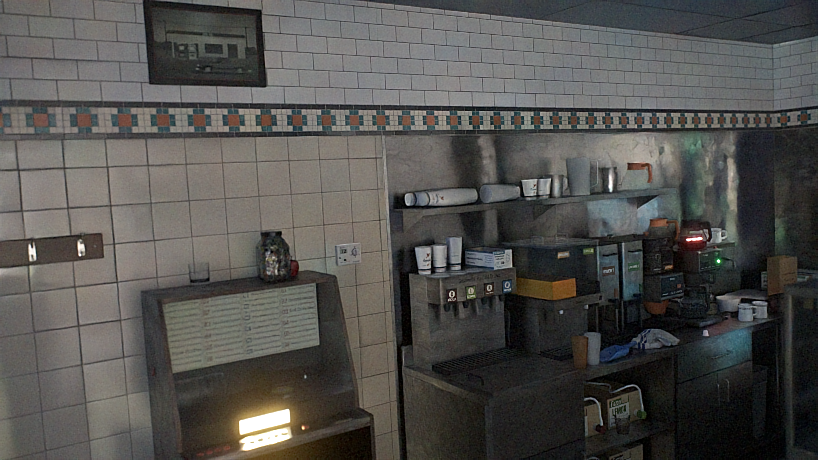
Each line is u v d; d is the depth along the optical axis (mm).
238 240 3020
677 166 4659
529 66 3907
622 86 4334
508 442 2973
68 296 2661
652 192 4121
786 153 5214
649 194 4107
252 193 3048
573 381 3154
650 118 4490
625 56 4340
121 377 2776
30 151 2575
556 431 3128
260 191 3067
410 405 3436
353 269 3335
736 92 4998
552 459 3118
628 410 3678
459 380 3142
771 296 4261
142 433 2827
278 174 3111
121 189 2753
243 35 2995
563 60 4050
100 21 2691
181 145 2874
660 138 4552
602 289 3687
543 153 3988
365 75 3336
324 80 3219
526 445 3031
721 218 4949
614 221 4336
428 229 3567
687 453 3660
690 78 4703
